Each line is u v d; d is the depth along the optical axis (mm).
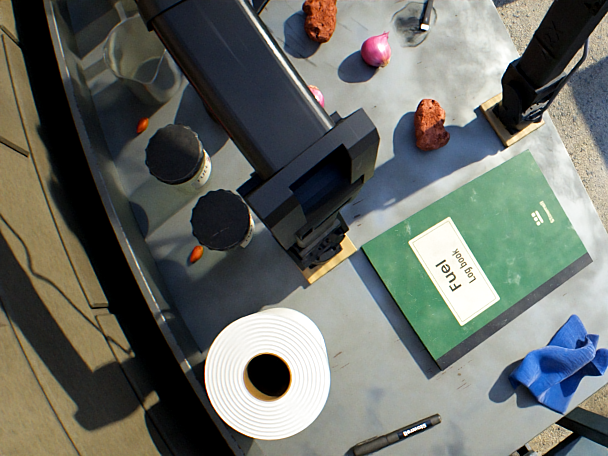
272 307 634
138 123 544
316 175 320
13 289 286
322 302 669
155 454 423
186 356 506
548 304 843
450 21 796
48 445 249
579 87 1969
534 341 825
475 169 800
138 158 549
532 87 688
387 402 701
